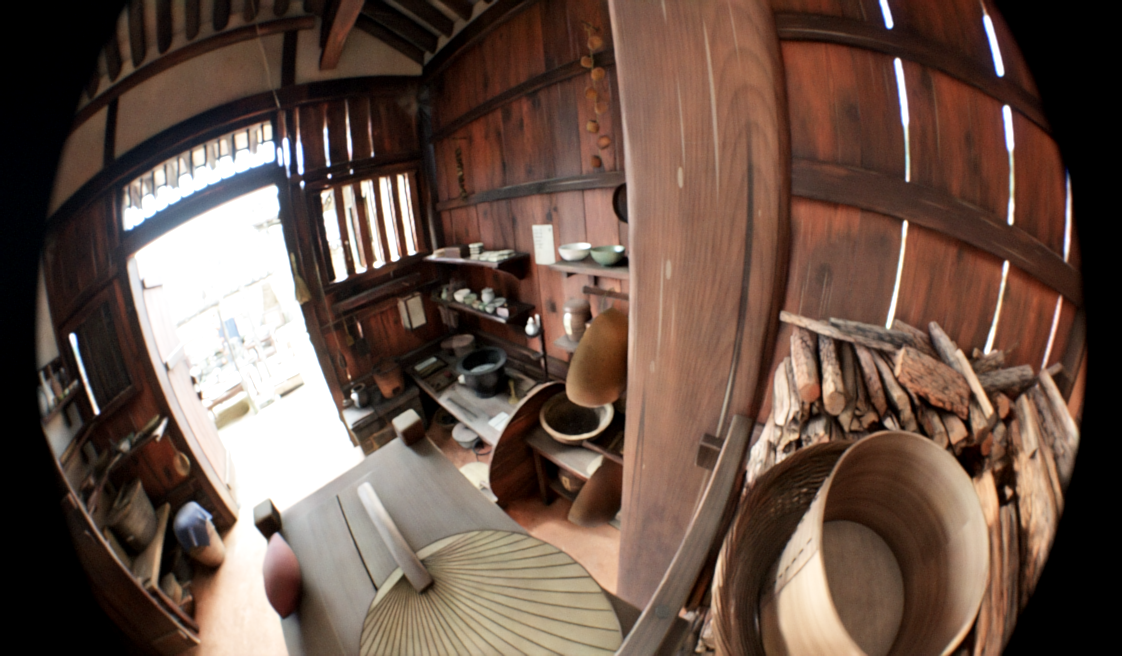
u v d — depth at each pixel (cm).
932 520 15.7
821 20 44.9
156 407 70.7
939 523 14.0
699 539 19.7
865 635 16.1
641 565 55.2
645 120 27.5
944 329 48.9
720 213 26.2
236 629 53.0
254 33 72.5
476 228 220.9
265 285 536.1
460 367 197.0
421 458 40.0
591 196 148.0
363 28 142.2
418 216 232.3
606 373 49.1
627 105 28.0
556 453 141.9
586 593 22.4
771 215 22.8
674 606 15.5
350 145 176.4
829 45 49.4
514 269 195.1
